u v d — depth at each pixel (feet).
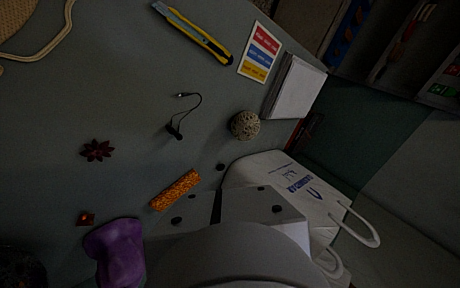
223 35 0.864
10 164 0.601
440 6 2.949
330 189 1.745
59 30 0.509
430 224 3.345
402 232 3.196
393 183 3.665
